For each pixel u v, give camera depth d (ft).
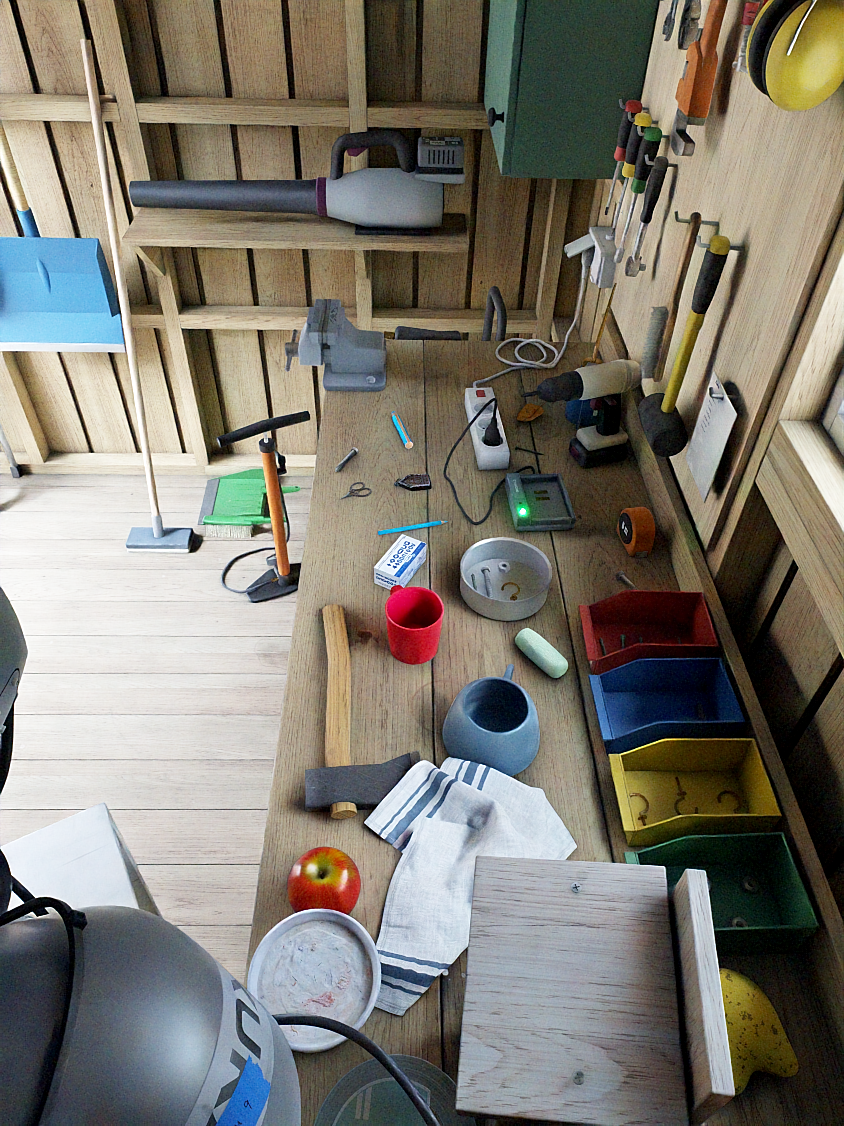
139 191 6.718
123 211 7.508
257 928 2.849
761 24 2.659
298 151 7.231
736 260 3.502
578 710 3.554
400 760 3.321
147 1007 0.943
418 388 5.426
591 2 4.720
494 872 2.202
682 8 4.209
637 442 4.869
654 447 3.954
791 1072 2.458
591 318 7.380
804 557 2.983
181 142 7.098
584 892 2.129
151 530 8.513
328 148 7.148
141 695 7.131
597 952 2.016
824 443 3.088
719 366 3.684
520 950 2.044
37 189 7.360
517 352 5.770
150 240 6.783
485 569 4.106
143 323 8.056
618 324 5.429
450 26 6.517
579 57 4.916
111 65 6.479
